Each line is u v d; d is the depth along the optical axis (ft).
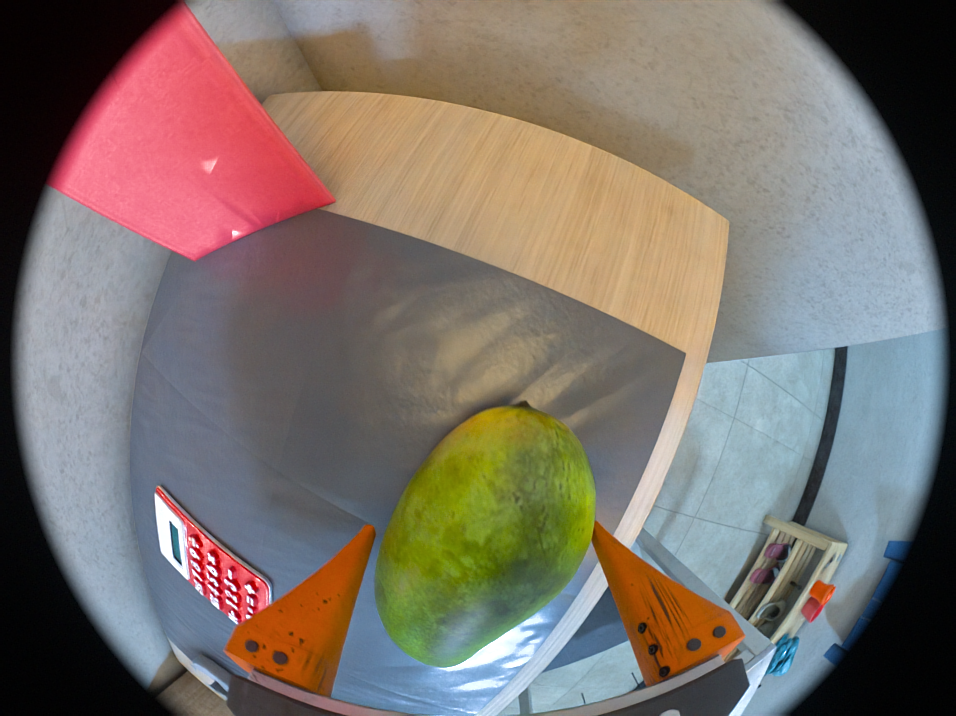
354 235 0.510
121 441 0.489
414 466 0.482
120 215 0.247
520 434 0.314
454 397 0.488
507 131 0.522
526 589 0.286
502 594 0.280
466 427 0.347
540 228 0.506
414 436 0.485
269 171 0.373
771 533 2.669
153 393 0.504
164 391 0.503
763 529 2.932
